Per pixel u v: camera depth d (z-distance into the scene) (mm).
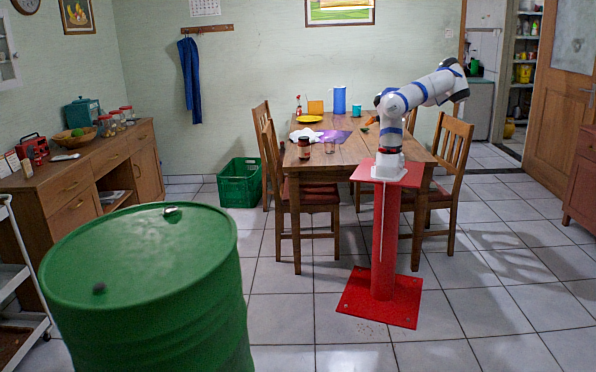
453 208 2341
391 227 1908
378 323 1949
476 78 4907
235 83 3547
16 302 2069
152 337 867
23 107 2188
